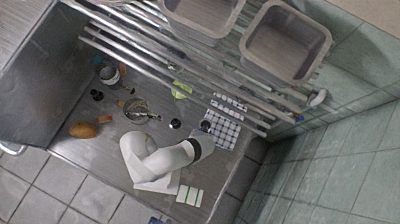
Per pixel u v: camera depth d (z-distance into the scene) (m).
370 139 1.034
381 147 0.944
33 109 1.217
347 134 1.226
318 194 1.188
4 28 0.991
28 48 1.008
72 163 1.486
